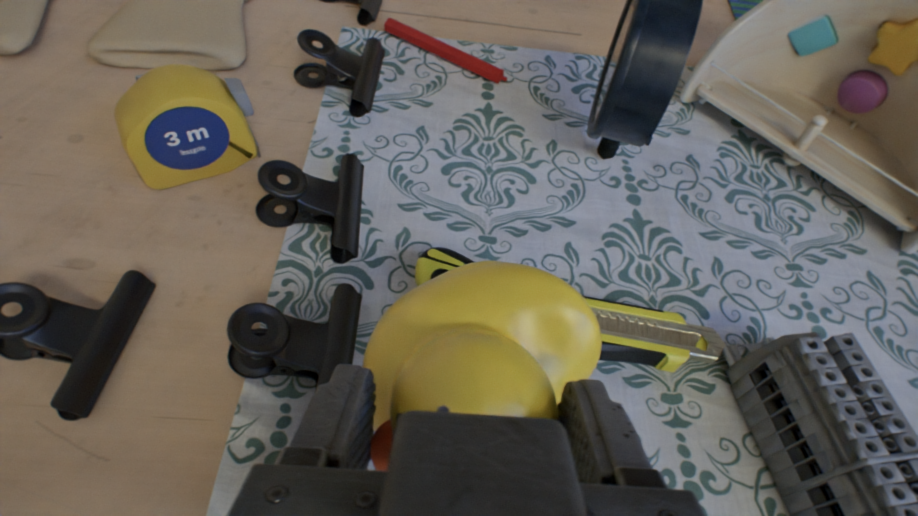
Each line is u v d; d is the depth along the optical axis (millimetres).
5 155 354
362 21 478
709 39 520
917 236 366
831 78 430
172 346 291
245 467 260
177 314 302
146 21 417
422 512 81
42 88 392
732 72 442
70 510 243
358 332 306
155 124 310
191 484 254
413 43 459
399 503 82
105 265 315
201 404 276
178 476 256
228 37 419
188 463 259
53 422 264
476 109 426
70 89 394
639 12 295
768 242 377
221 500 251
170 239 330
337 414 146
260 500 109
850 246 383
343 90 423
